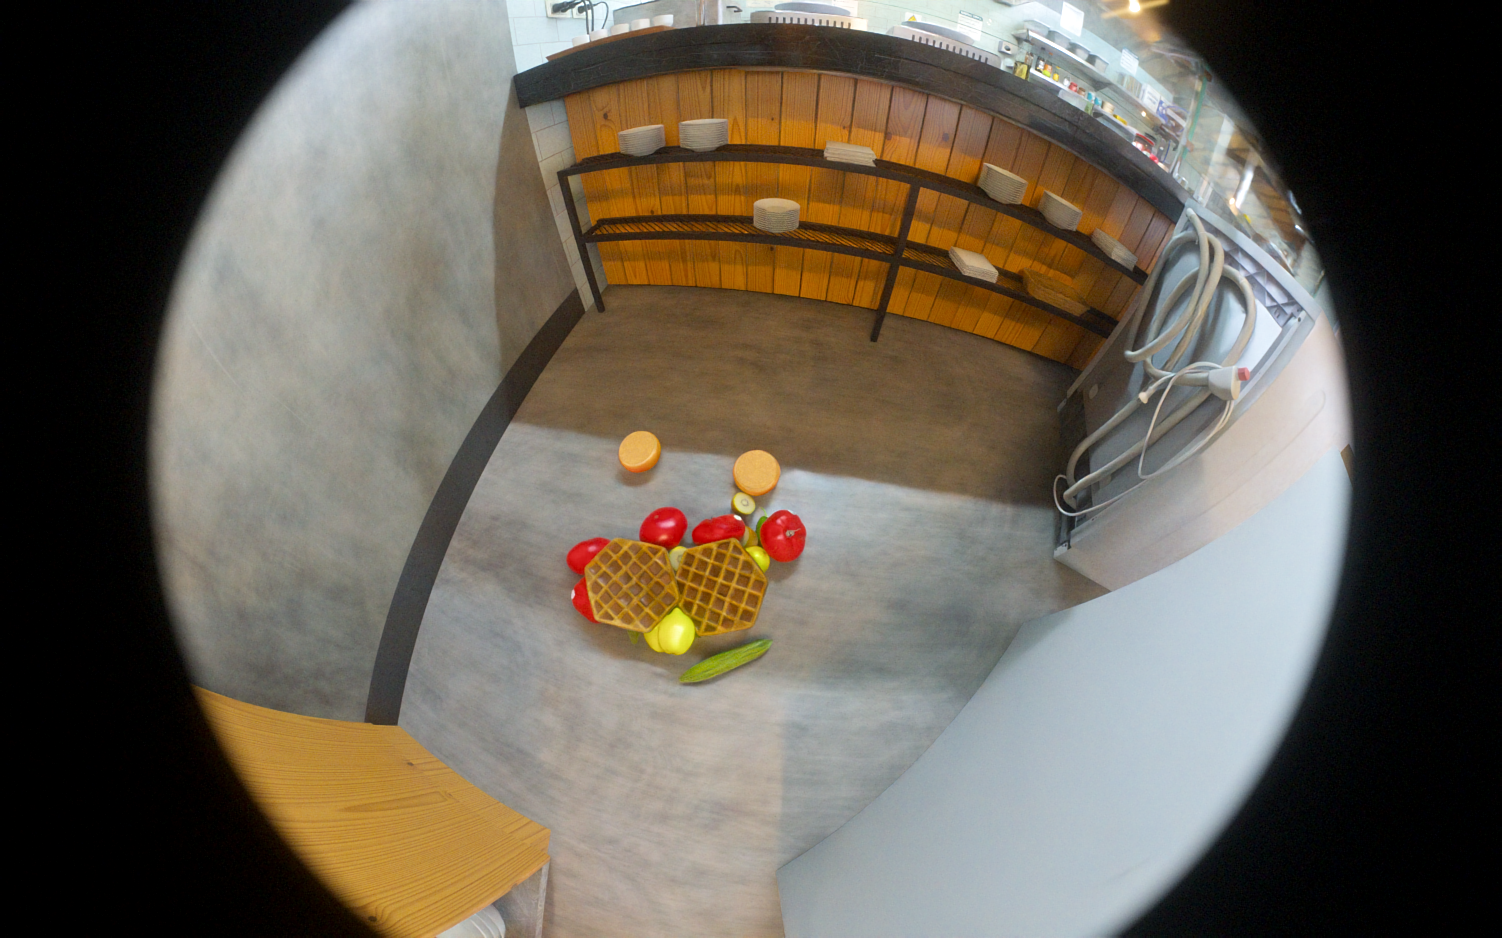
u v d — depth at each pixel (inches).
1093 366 30.18
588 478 33.22
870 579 28.17
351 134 6.89
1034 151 21.40
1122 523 19.66
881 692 23.16
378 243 14.48
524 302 34.79
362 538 17.94
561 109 26.62
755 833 17.17
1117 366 24.97
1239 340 7.12
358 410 16.96
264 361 7.56
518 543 29.40
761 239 35.00
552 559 28.78
